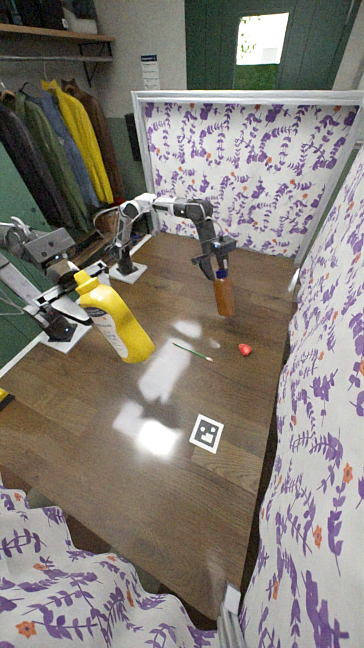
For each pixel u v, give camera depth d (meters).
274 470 0.533
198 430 0.610
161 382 0.707
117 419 0.635
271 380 0.702
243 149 0.887
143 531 0.480
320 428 0.360
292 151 0.829
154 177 1.135
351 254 0.464
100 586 0.337
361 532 0.199
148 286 1.019
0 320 1.310
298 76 1.415
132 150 2.051
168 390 0.688
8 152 1.243
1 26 1.052
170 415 0.639
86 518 0.496
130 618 0.335
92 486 0.534
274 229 1.068
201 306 0.926
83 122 1.421
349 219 0.591
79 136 1.519
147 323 0.871
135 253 1.204
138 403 0.664
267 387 0.687
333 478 0.282
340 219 0.642
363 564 0.184
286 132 0.799
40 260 0.318
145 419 0.633
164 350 0.786
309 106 0.726
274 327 0.843
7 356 1.414
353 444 0.263
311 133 0.769
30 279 1.406
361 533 0.198
